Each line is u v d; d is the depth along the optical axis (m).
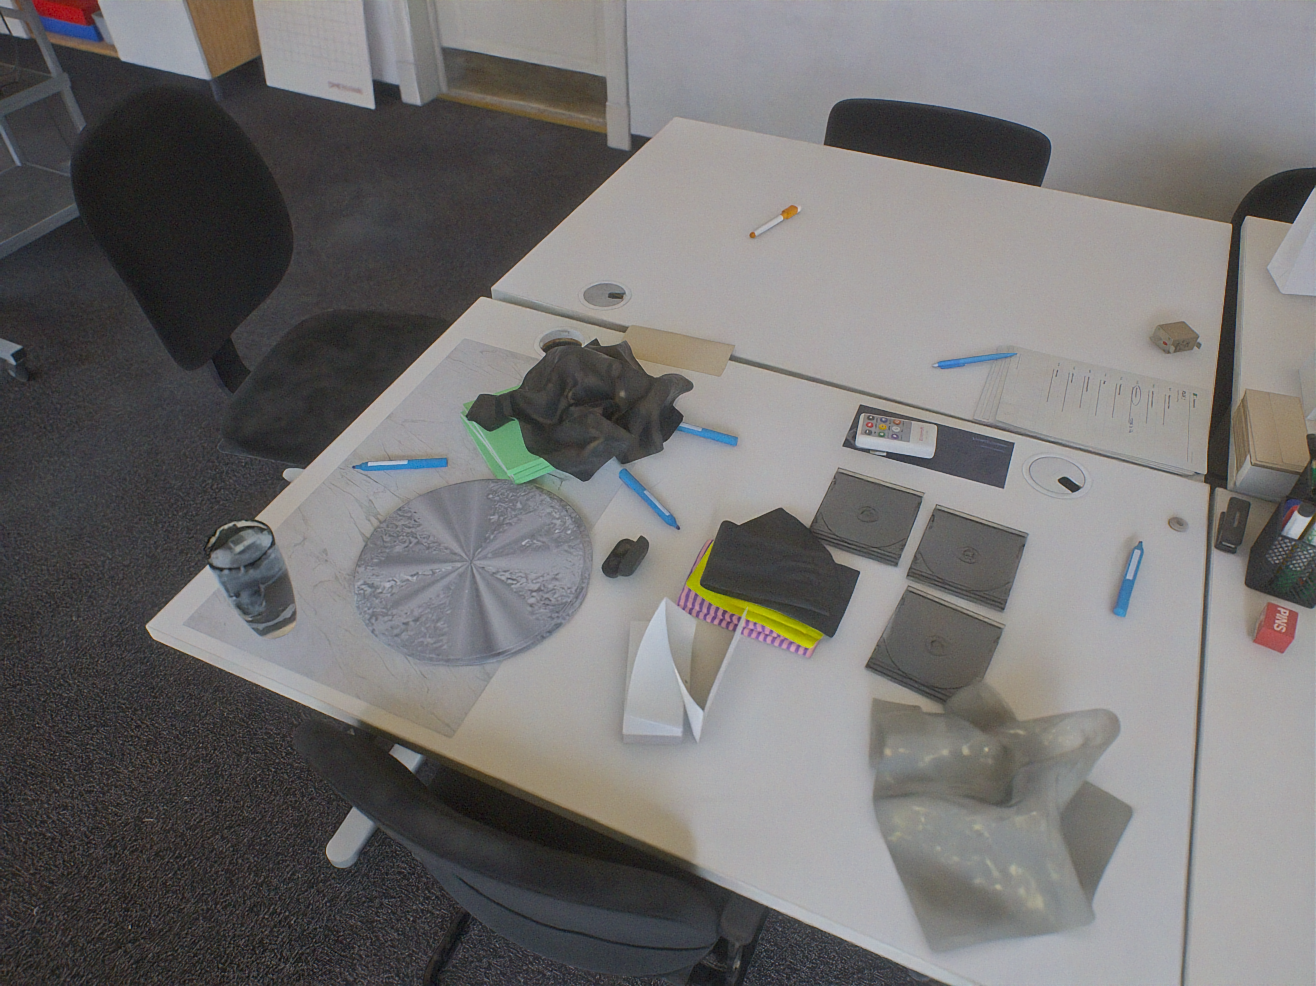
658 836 0.997
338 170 3.633
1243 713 1.090
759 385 1.524
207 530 2.315
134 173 1.633
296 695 1.136
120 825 1.784
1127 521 1.306
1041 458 1.395
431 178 3.579
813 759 1.058
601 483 1.369
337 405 1.869
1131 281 1.736
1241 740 1.066
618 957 1.147
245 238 1.872
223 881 1.707
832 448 1.417
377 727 1.095
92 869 1.726
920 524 1.306
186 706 1.965
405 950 1.620
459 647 1.155
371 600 1.205
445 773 1.351
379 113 3.991
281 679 1.141
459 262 3.160
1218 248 1.812
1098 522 1.305
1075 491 1.440
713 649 1.164
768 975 1.585
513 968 1.597
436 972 1.571
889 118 2.099
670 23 3.338
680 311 1.686
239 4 3.974
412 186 3.536
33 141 3.843
